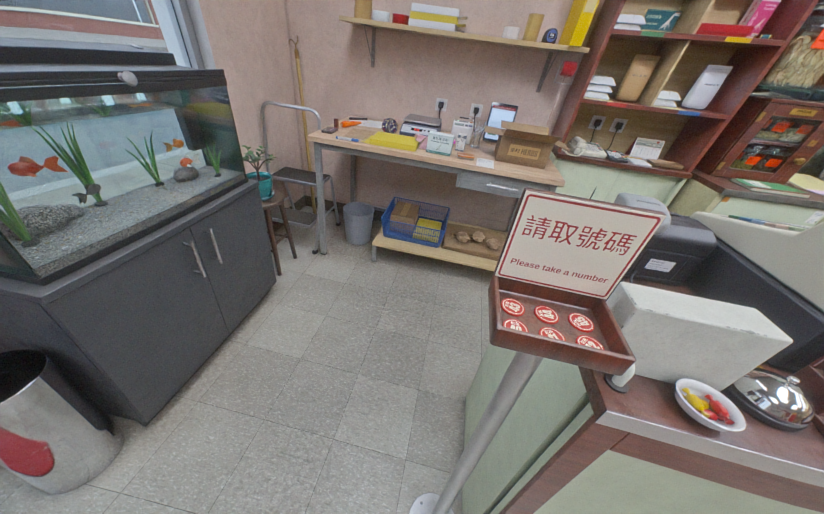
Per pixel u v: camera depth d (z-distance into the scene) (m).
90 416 0.976
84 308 0.833
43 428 0.858
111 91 0.814
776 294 0.526
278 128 2.136
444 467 1.164
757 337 0.388
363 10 1.740
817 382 0.445
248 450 1.136
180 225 1.053
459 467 0.718
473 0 1.751
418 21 1.678
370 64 2.035
